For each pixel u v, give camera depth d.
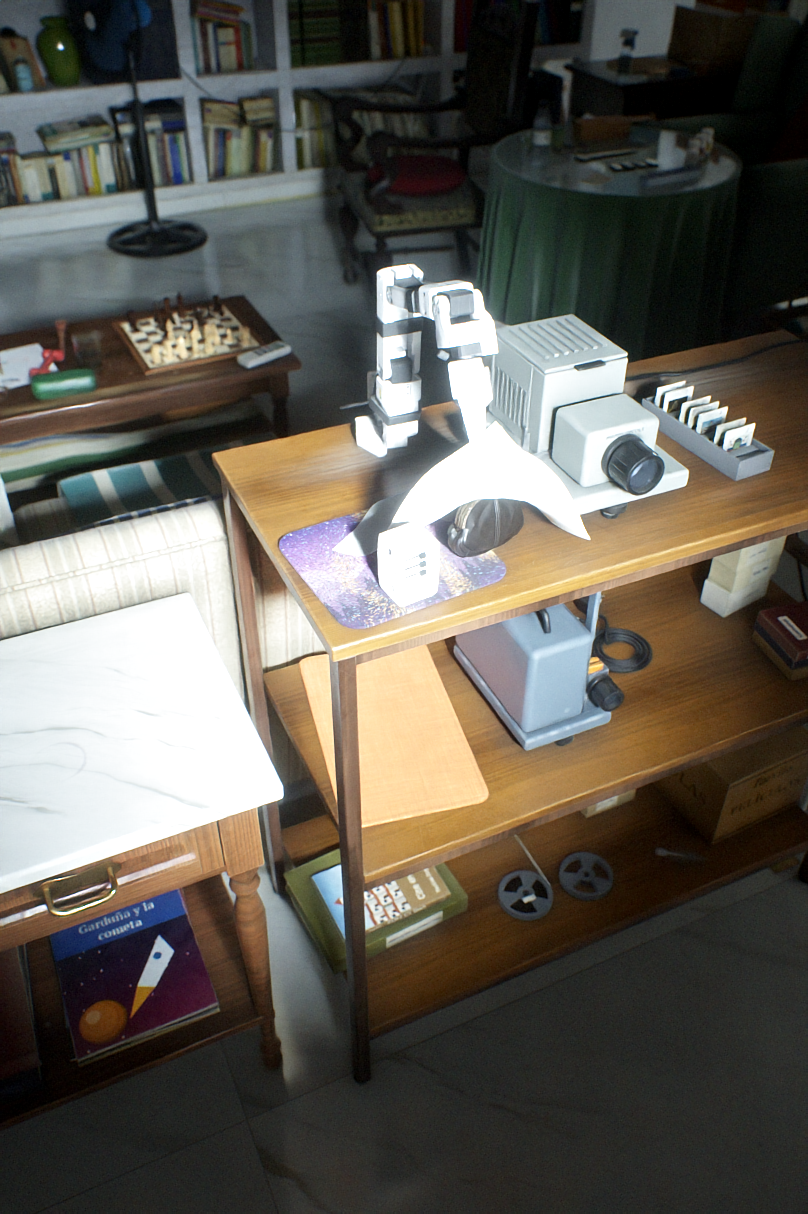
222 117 4.989
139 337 2.979
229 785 1.232
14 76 4.567
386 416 1.347
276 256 4.675
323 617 1.133
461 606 1.150
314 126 5.169
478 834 1.430
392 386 1.324
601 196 3.094
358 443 1.422
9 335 3.012
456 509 1.296
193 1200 1.577
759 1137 1.656
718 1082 1.725
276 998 1.838
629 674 1.684
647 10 6.278
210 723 1.312
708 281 3.380
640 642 1.739
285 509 1.300
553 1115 1.681
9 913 1.230
